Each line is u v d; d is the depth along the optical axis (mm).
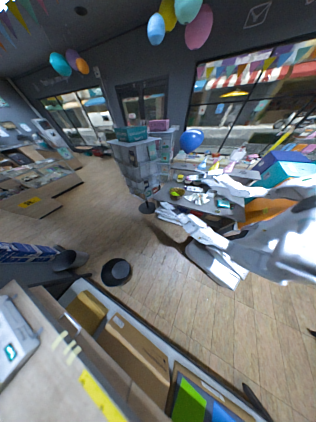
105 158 4559
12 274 824
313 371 738
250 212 955
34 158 4374
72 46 2147
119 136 848
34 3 1293
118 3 1380
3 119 3638
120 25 1732
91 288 1006
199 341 864
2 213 2249
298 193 477
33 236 1751
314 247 237
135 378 564
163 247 1468
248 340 852
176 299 1062
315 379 717
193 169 1117
